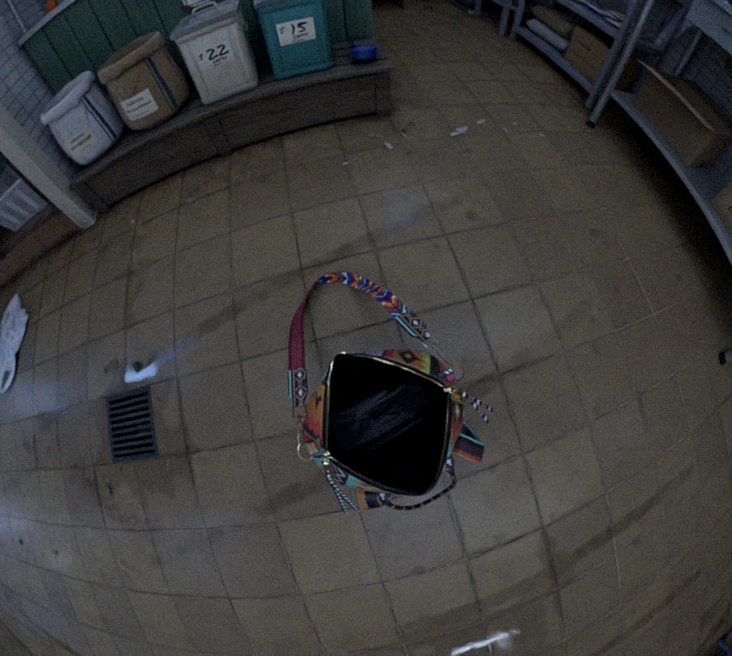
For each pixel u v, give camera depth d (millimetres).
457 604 569
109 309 822
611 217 905
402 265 842
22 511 566
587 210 911
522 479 666
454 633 539
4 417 683
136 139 789
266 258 857
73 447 674
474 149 989
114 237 917
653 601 497
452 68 1191
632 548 575
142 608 523
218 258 863
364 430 705
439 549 620
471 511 648
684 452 649
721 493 582
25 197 715
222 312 809
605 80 959
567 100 1140
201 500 653
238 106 838
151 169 912
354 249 860
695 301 804
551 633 514
